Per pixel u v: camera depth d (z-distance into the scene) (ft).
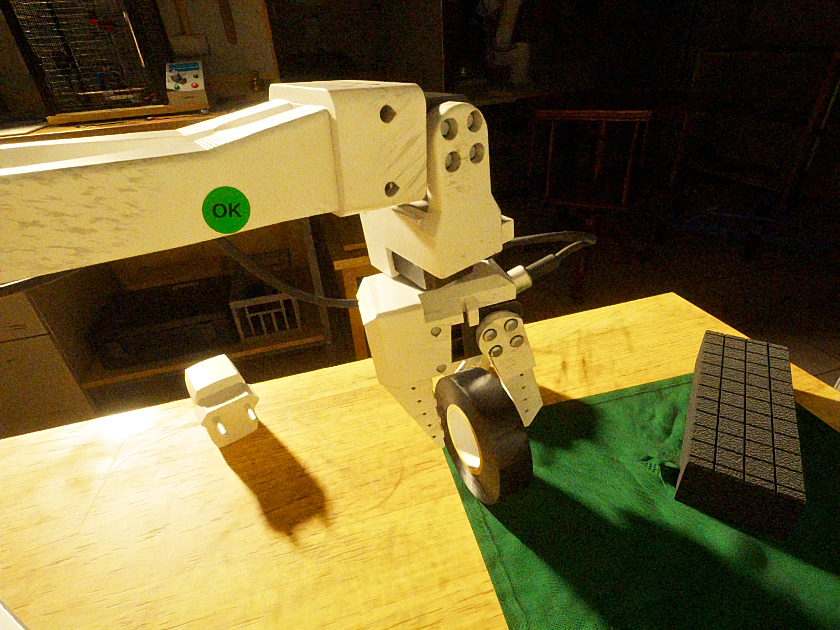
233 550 0.770
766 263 6.831
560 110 5.109
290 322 4.916
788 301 5.891
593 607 0.657
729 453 0.755
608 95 6.316
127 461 0.957
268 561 0.750
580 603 0.663
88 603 0.710
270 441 0.980
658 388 1.042
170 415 1.072
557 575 0.699
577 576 0.696
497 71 13.773
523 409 0.784
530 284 0.662
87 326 4.605
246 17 4.743
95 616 0.692
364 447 0.949
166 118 3.482
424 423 0.743
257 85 4.467
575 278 6.291
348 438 0.974
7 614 0.652
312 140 0.388
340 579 0.717
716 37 10.645
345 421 1.018
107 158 0.325
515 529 0.768
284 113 0.410
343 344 5.676
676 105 4.886
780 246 7.301
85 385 4.243
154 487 0.894
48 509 0.865
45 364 4.056
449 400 0.806
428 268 0.540
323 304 0.635
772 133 9.846
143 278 5.208
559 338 1.242
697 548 0.720
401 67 9.120
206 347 4.539
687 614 0.641
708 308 5.866
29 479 0.931
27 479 0.931
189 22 4.633
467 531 0.774
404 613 0.669
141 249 0.339
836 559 0.694
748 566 0.693
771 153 9.949
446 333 0.617
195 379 0.916
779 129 9.691
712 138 11.222
